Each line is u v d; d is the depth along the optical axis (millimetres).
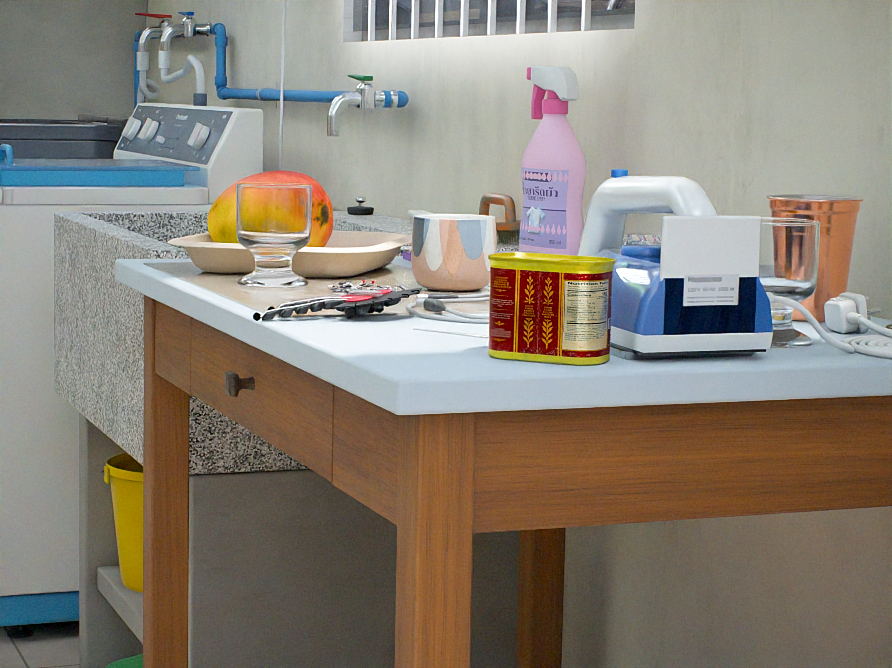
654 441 1612
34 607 3591
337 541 2709
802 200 1891
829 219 1895
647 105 2493
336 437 1728
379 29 3548
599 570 2657
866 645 2054
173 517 2426
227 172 3616
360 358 1586
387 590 2744
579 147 2516
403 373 1508
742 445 1643
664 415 1613
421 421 1520
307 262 2211
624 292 1630
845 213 1899
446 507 1536
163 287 2191
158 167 3979
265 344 1809
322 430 1766
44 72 5092
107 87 5155
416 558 1534
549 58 2771
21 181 3492
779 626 2219
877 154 2015
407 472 1547
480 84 3013
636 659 2558
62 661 3480
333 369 1620
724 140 2311
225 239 2307
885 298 2007
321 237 2315
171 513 2424
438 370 1528
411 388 1481
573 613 2739
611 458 1600
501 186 2945
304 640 2709
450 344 1687
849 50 2059
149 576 2432
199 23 4635
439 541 1538
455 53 3107
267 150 4119
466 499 1542
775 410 1650
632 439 1605
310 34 3820
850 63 2057
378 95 3218
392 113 3389
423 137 3250
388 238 2427
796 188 2164
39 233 3506
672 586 2460
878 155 2013
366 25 3615
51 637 3629
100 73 5144
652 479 1616
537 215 2538
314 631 2712
